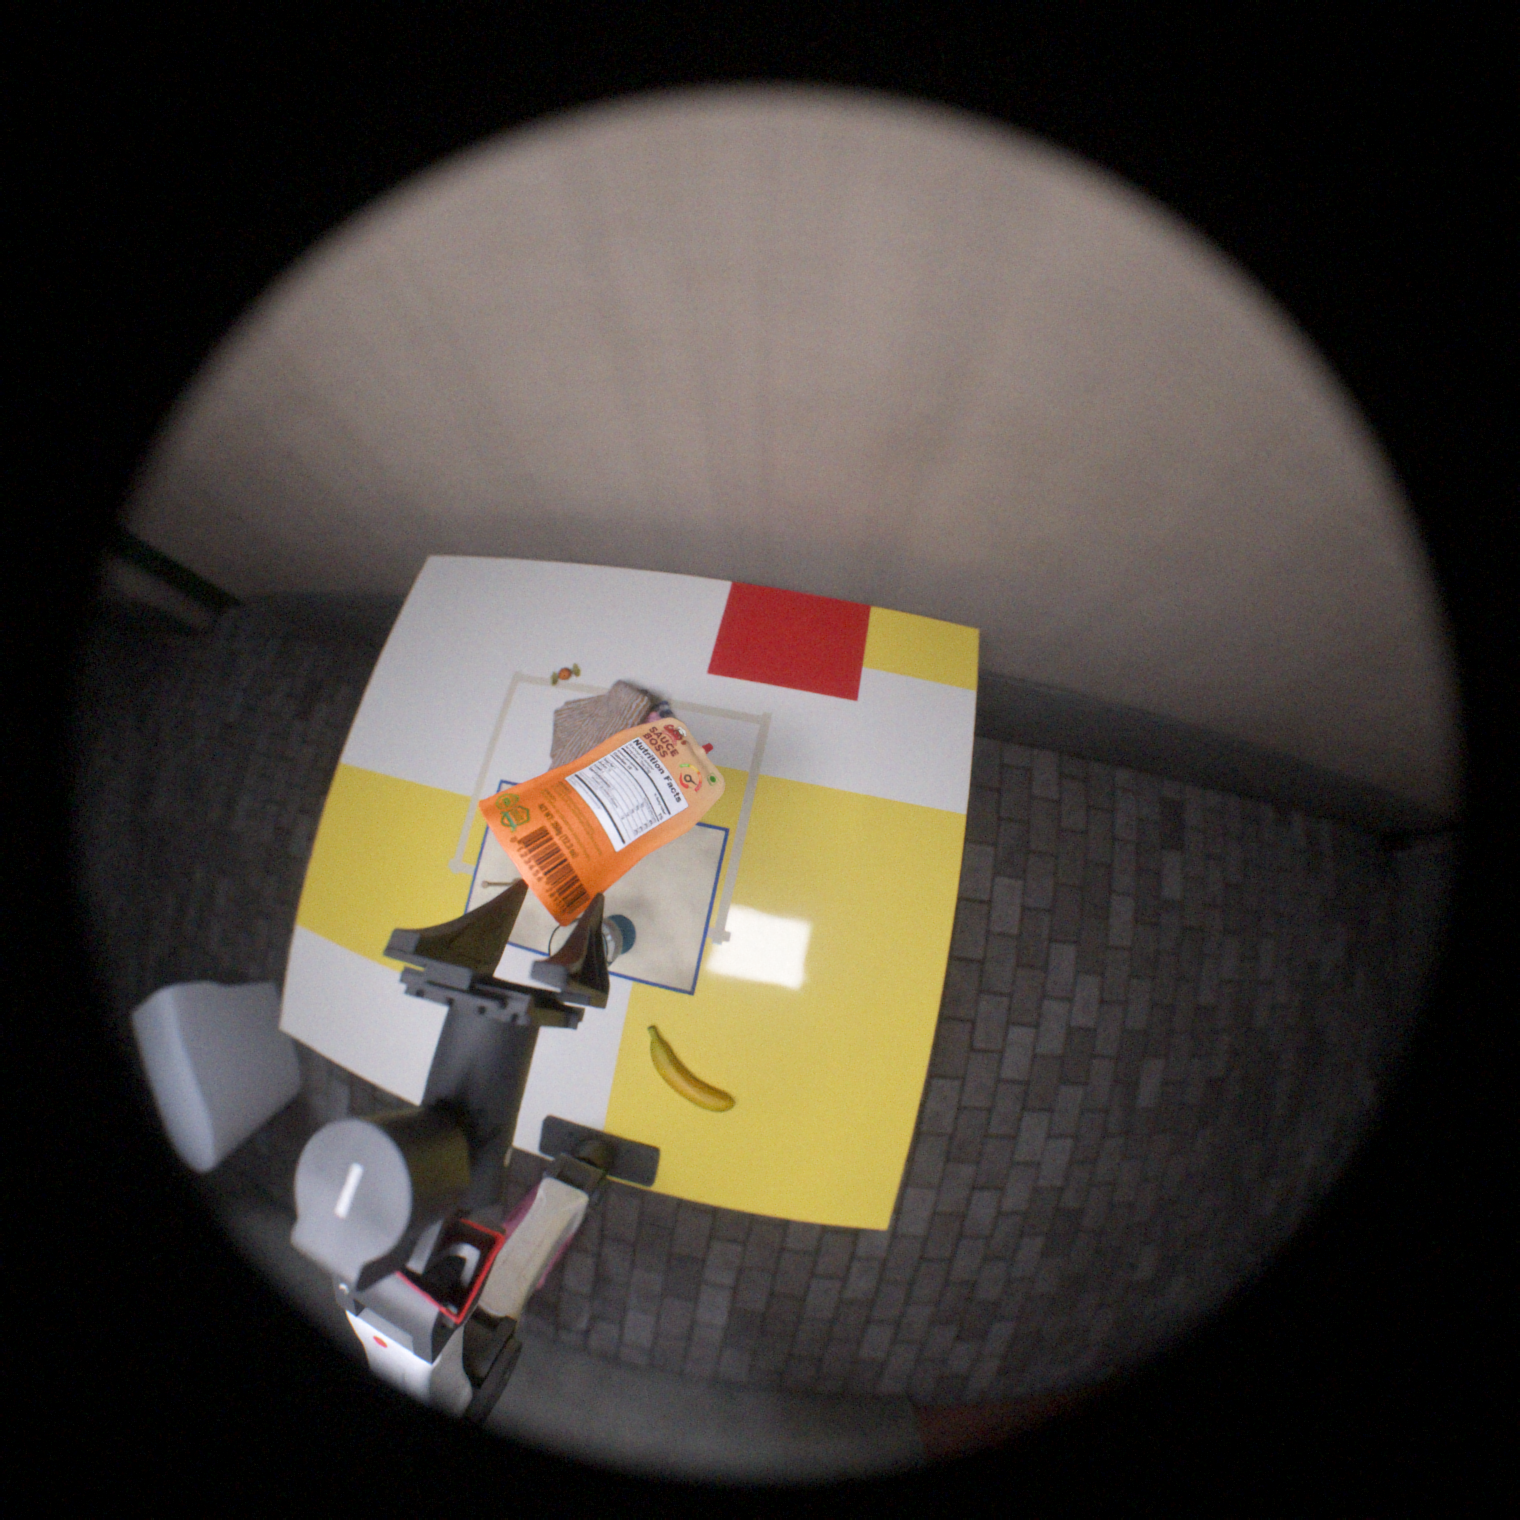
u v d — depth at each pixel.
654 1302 1.069
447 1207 0.133
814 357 0.442
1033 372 0.393
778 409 0.523
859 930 0.645
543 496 0.740
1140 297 0.270
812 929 0.646
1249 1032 1.229
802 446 0.577
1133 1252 1.056
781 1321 1.054
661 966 0.632
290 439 0.559
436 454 0.635
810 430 0.548
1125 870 1.387
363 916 0.647
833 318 0.390
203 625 1.627
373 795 0.695
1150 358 0.325
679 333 0.429
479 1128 0.178
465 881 0.662
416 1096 0.580
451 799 0.692
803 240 0.310
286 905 1.367
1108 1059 1.242
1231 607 0.624
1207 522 0.492
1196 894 1.361
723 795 0.691
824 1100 0.589
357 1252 0.095
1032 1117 1.209
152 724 1.566
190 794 1.472
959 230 0.271
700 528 0.788
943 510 0.640
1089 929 1.345
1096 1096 1.214
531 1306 1.048
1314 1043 1.193
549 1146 0.561
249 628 1.669
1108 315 0.301
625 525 0.803
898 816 0.682
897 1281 1.087
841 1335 1.035
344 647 1.615
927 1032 0.610
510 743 0.713
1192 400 0.346
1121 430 0.421
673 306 0.395
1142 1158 1.150
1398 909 1.265
